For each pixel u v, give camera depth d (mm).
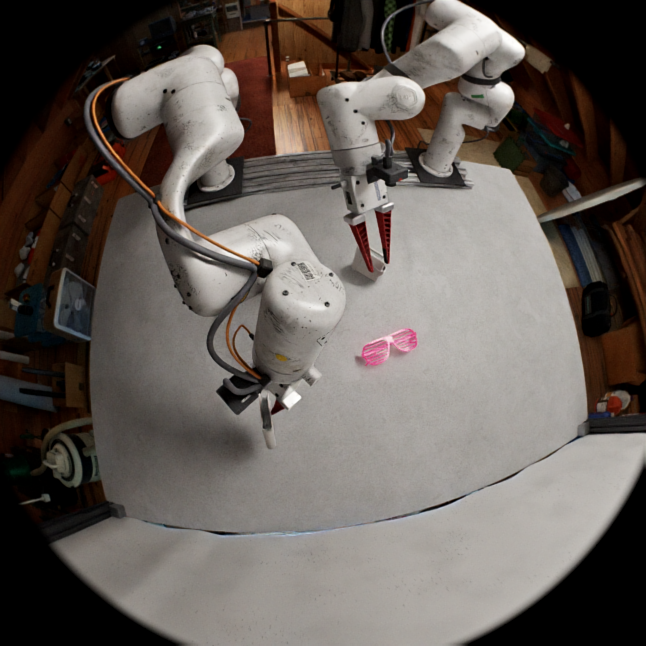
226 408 630
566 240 1646
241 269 240
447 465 598
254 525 548
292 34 2246
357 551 426
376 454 608
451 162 753
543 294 736
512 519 363
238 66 2329
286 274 238
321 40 2399
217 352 666
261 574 354
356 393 648
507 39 228
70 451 904
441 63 273
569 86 1028
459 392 650
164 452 589
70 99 1392
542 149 1673
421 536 440
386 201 431
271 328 245
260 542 496
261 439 613
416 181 806
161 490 558
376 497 577
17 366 1070
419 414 635
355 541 473
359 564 373
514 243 784
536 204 1776
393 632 169
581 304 1537
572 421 617
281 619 222
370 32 1298
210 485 573
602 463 356
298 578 345
